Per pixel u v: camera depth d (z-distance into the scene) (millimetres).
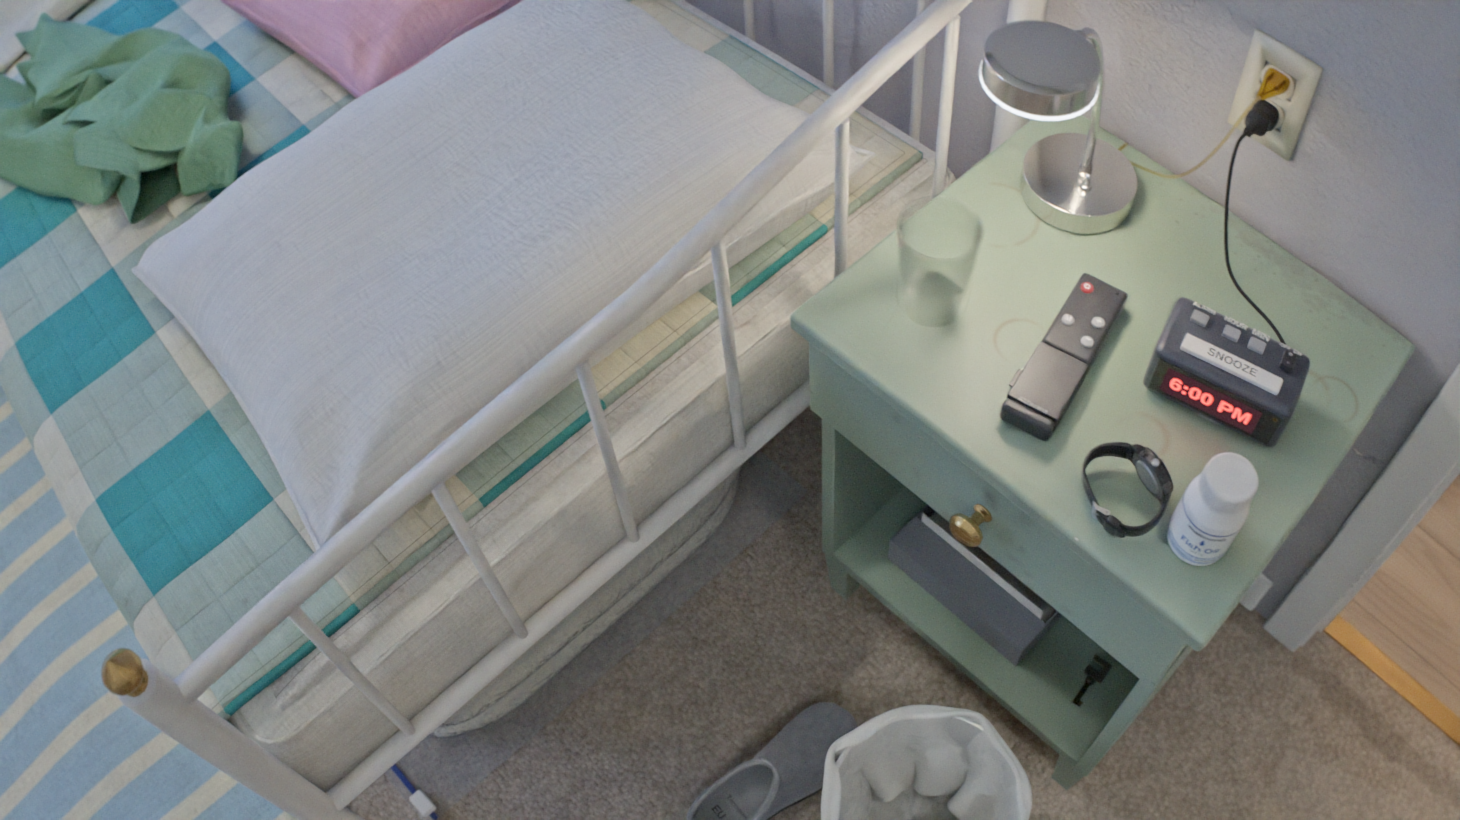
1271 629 1441
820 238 1204
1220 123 1015
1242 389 883
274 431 972
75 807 1375
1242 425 908
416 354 980
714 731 1431
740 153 1090
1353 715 1378
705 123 1109
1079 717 1284
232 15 1489
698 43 1365
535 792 1396
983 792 1219
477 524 1045
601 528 1124
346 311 1015
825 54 1364
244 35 1458
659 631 1507
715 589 1536
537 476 1069
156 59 1290
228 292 1041
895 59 943
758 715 1440
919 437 1003
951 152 1367
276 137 1330
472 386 989
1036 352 957
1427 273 922
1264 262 1027
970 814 1250
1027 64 834
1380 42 812
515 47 1177
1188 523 833
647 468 1119
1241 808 1328
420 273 1038
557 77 1147
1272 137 969
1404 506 1103
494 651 1097
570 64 1156
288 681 970
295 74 1395
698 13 1419
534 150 1104
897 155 1247
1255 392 879
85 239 1266
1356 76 855
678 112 1114
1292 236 1033
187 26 1489
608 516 1120
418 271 1040
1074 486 913
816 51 1432
